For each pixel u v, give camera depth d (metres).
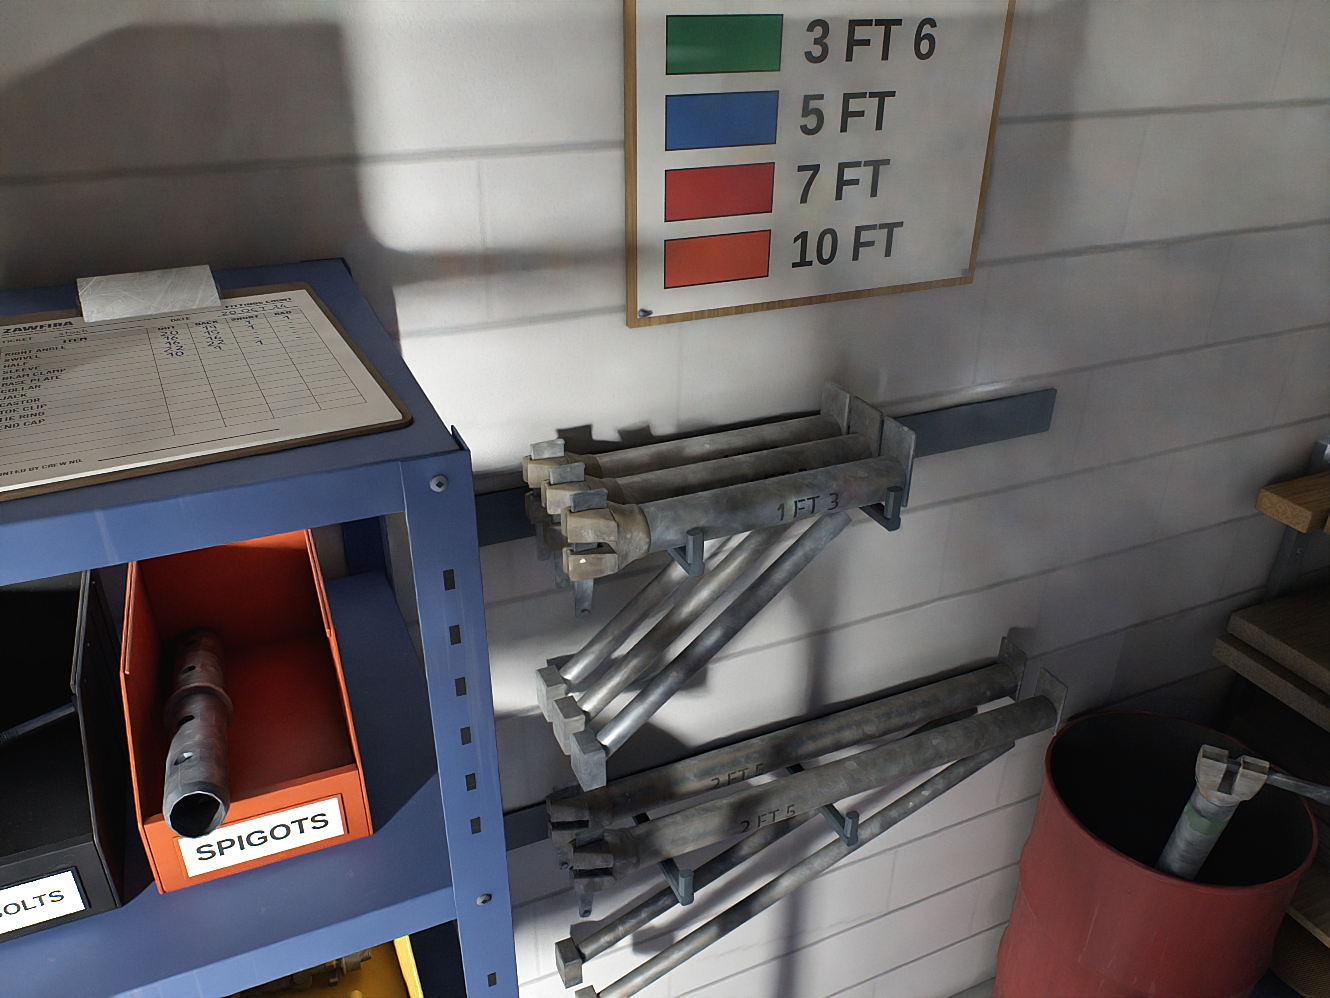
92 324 0.711
